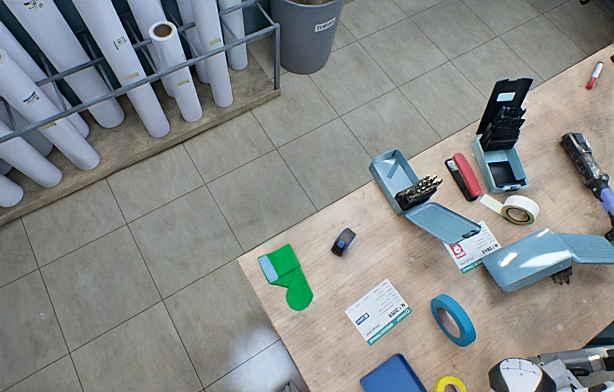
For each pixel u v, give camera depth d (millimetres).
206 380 1677
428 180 996
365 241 1056
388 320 974
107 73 2060
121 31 1466
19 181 1950
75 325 1738
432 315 985
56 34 1516
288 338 944
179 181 2052
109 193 2003
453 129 2283
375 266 1029
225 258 1898
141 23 1713
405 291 1006
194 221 1967
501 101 1098
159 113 1949
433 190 1017
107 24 1391
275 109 2272
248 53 2369
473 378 930
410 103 2343
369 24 2592
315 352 935
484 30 2627
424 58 2496
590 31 2677
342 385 909
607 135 1245
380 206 1101
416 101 2352
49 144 2009
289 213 2012
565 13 2737
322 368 921
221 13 1823
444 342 960
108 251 1881
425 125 2284
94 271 1839
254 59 2353
